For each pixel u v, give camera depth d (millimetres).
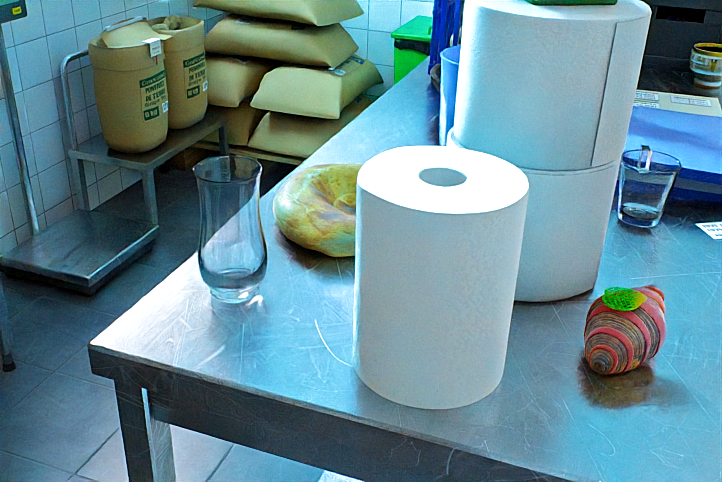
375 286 695
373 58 3594
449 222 634
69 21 2773
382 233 665
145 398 826
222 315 851
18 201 2705
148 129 2793
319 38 3150
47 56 2704
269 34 3173
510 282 700
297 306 871
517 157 820
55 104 2786
